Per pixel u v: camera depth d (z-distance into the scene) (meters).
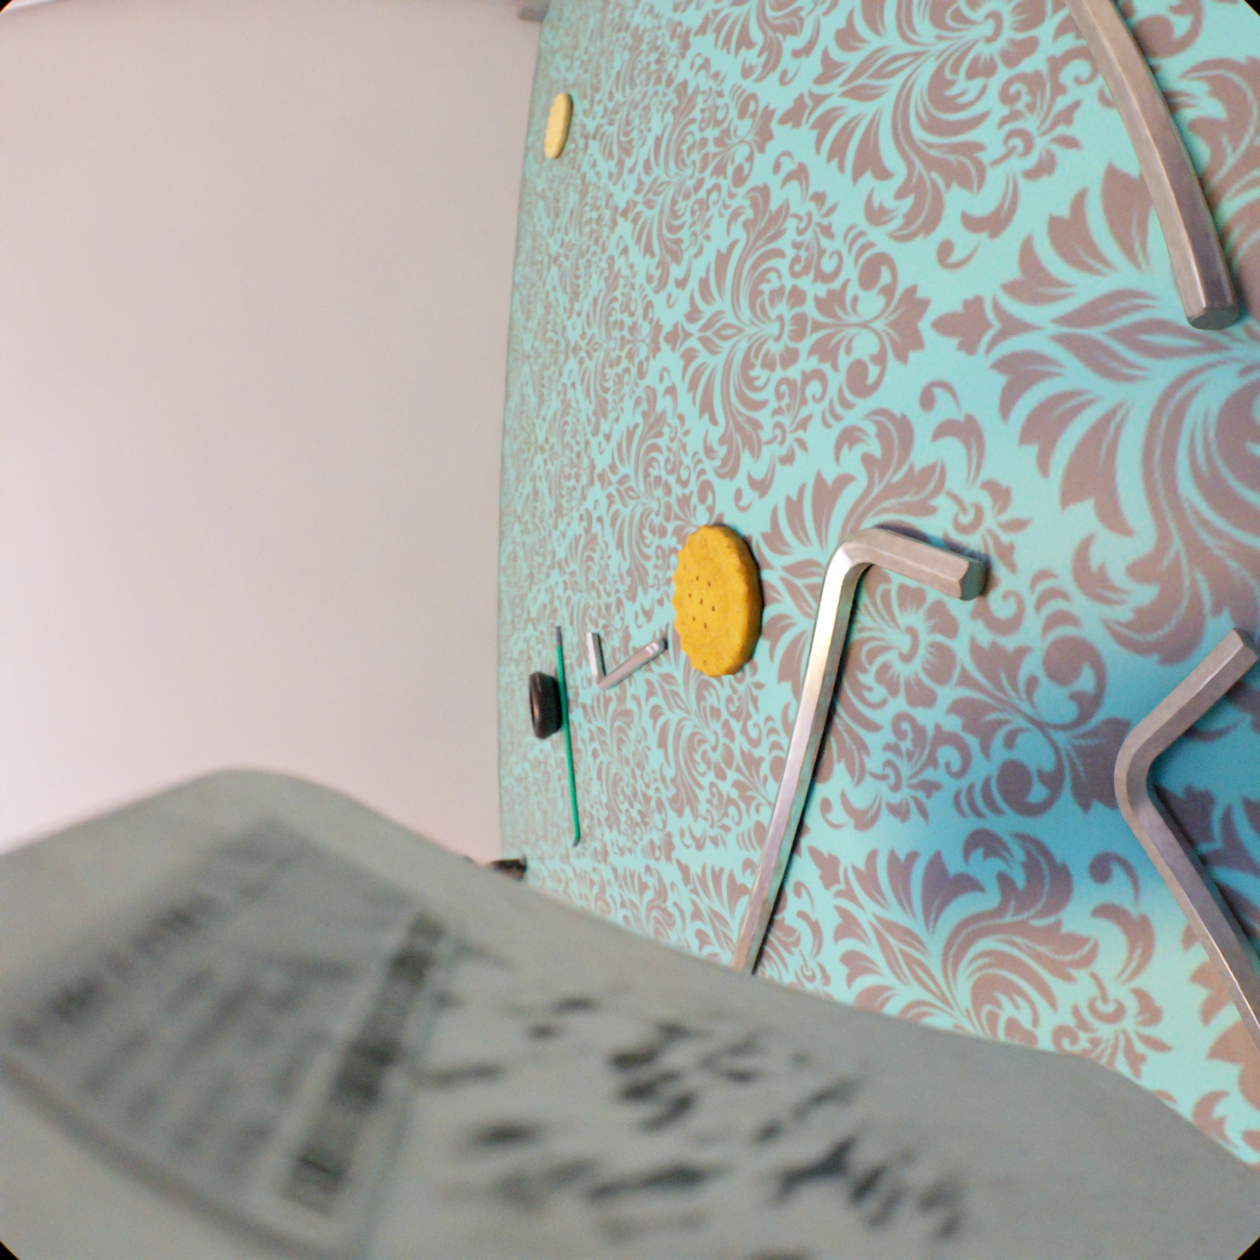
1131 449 0.075
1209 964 0.060
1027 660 0.099
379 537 0.581
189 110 0.337
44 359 0.373
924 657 0.124
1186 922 0.065
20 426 0.384
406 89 0.407
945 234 0.102
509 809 0.695
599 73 0.281
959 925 0.112
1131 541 0.077
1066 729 0.091
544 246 0.411
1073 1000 0.083
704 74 0.177
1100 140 0.064
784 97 0.140
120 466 0.447
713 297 0.194
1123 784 0.074
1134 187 0.062
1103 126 0.063
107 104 0.298
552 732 0.407
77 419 0.411
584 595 0.356
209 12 0.296
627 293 0.266
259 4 0.312
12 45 0.216
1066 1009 0.084
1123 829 0.079
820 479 0.153
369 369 0.512
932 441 0.116
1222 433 0.060
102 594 0.481
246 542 0.528
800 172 0.141
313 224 0.435
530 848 0.587
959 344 0.105
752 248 0.169
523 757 0.578
